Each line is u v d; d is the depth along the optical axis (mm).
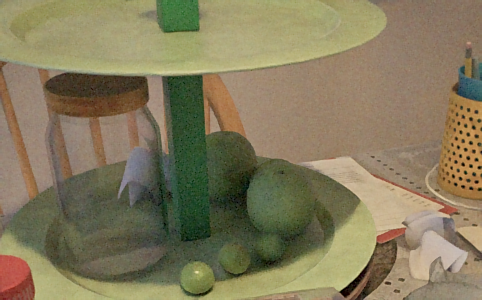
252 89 1346
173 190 666
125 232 696
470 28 1517
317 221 717
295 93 1395
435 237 694
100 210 736
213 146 717
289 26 587
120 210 737
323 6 617
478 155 821
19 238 662
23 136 1188
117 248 669
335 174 906
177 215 671
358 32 523
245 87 1336
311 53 471
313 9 626
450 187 863
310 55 465
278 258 642
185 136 620
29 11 597
